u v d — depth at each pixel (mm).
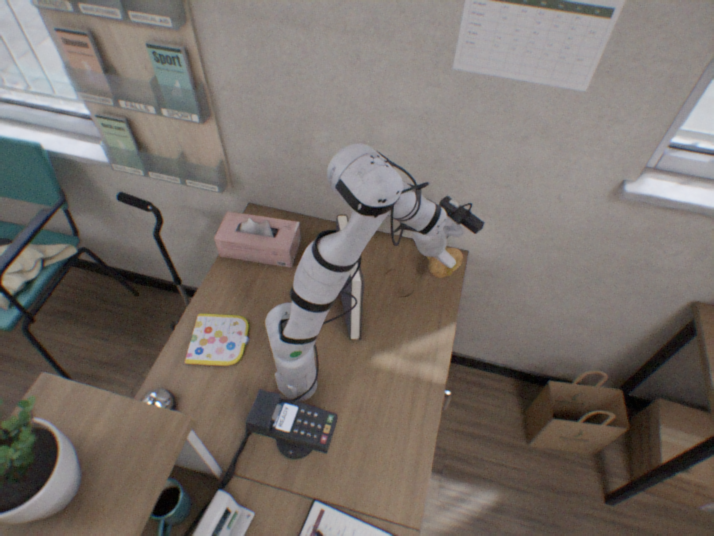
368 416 1219
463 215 1217
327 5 1073
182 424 855
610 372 1887
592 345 1783
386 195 723
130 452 823
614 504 1768
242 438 1176
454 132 1239
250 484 1113
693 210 1181
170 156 1573
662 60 978
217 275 1473
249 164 1525
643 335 1662
